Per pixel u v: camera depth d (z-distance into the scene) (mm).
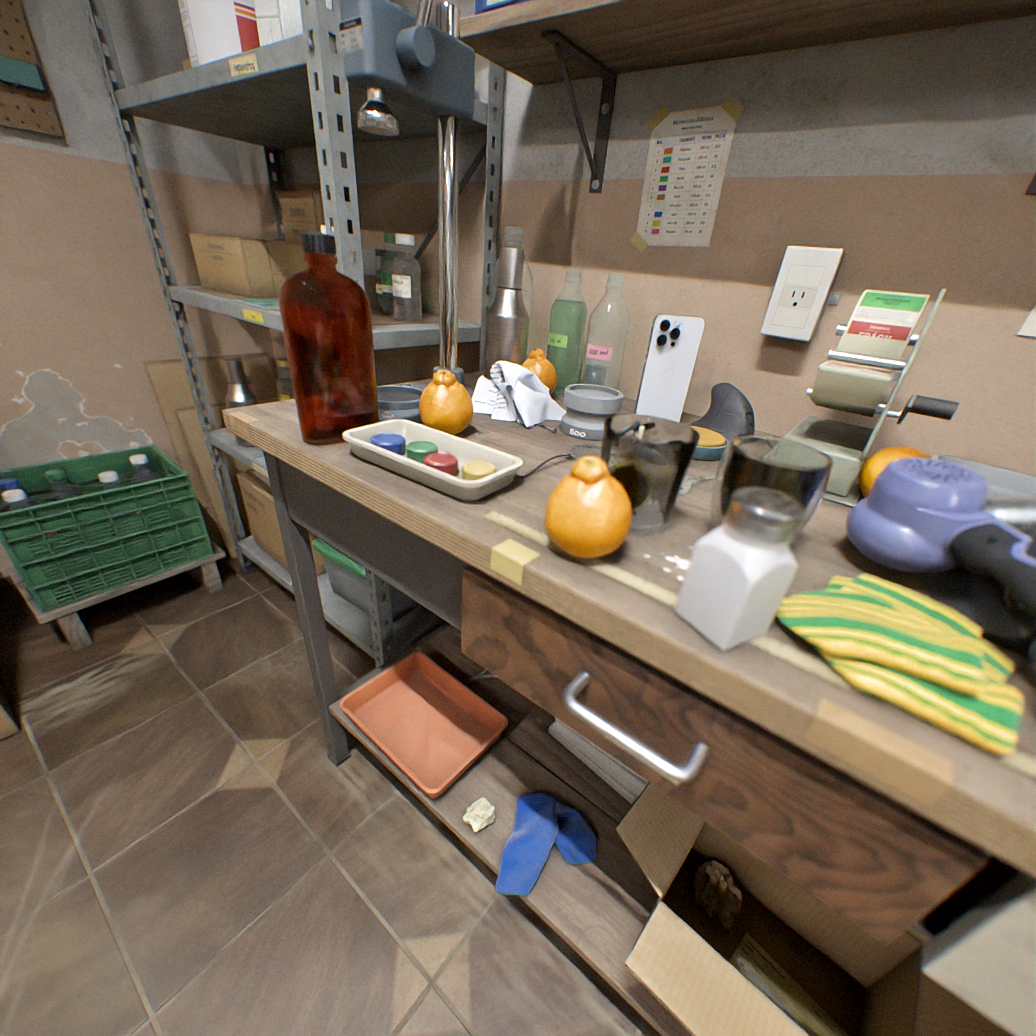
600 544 352
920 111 550
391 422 563
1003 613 324
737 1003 480
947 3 474
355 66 482
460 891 855
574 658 383
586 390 678
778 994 610
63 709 1102
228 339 1549
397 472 490
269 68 668
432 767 843
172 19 1186
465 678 1032
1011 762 244
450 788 816
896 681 268
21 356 1201
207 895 817
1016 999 259
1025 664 315
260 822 927
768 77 620
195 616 1406
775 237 676
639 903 691
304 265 1158
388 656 1172
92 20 912
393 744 876
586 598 339
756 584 272
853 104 581
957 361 607
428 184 1011
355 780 1016
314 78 621
